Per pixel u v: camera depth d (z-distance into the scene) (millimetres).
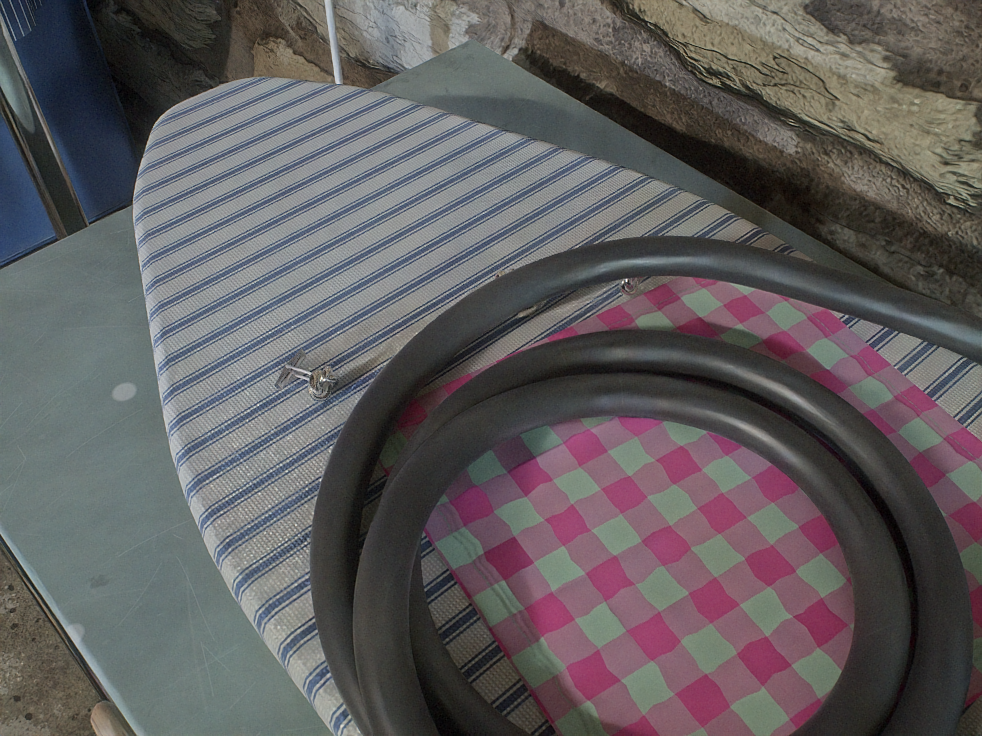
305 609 344
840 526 349
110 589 461
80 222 709
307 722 419
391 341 427
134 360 555
